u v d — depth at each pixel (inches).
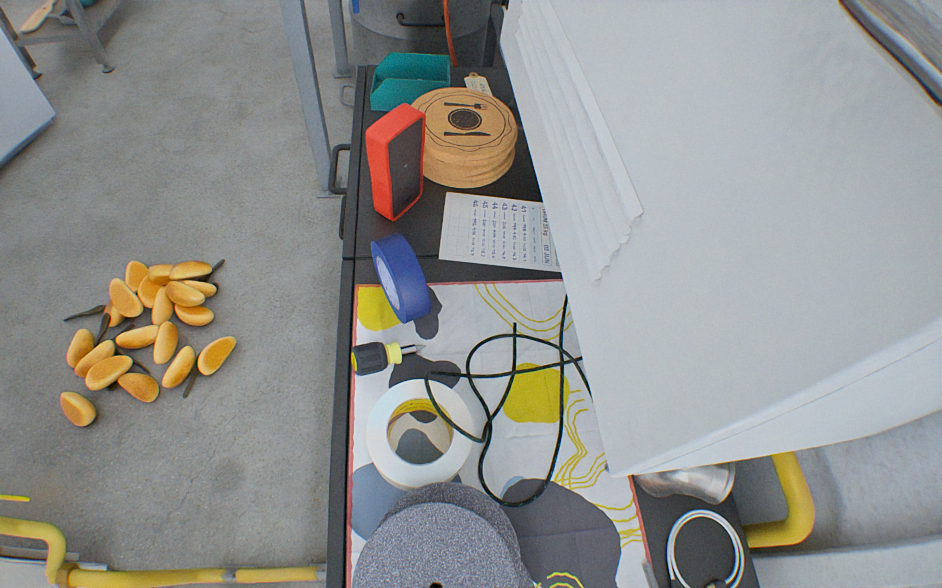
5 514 35.40
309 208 58.96
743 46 8.28
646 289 12.52
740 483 24.54
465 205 30.31
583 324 17.21
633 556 19.28
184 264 48.51
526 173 32.61
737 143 8.69
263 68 76.00
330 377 46.50
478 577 14.78
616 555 19.28
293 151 64.77
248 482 40.07
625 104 13.30
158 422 42.17
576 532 19.73
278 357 47.20
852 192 6.20
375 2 47.35
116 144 63.16
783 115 7.45
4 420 40.14
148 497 38.29
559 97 18.61
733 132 8.78
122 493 38.16
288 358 47.24
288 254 54.63
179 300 46.09
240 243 54.96
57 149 61.84
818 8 6.45
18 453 38.64
